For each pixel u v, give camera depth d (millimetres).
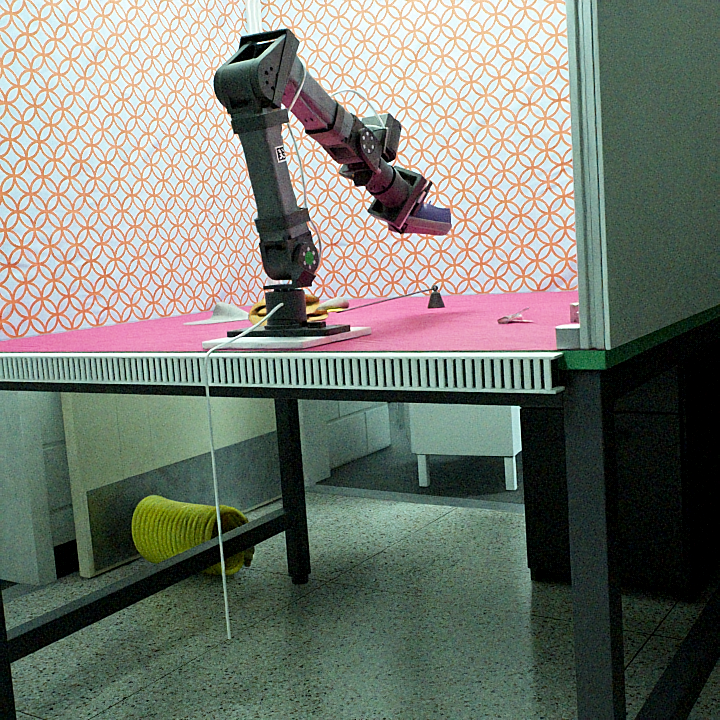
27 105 1958
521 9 2190
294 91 1430
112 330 1992
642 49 1196
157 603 2628
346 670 2128
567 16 1062
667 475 2336
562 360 1120
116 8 2165
